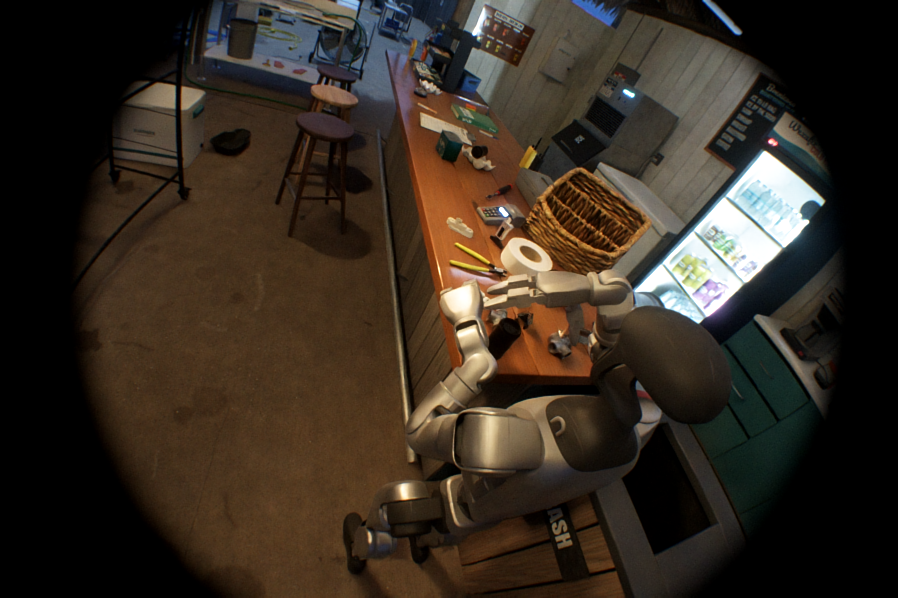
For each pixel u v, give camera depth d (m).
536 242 1.227
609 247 1.127
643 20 3.629
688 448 0.926
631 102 2.996
